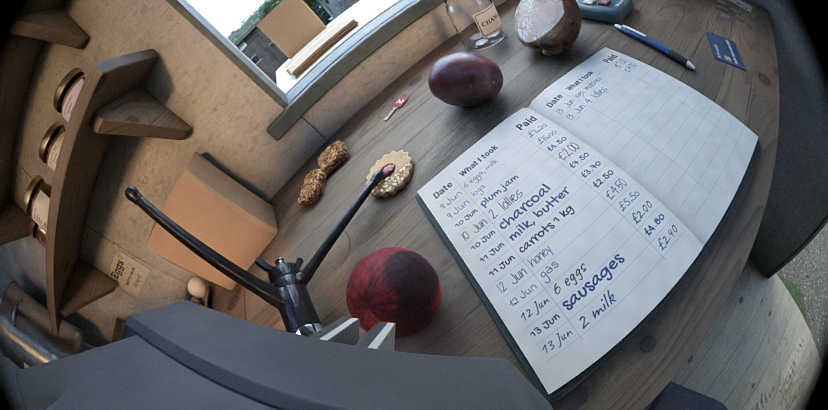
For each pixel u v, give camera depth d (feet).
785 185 0.652
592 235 0.534
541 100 0.809
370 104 1.524
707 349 1.508
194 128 1.156
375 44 1.325
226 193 1.147
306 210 1.304
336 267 0.986
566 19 0.723
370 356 0.167
